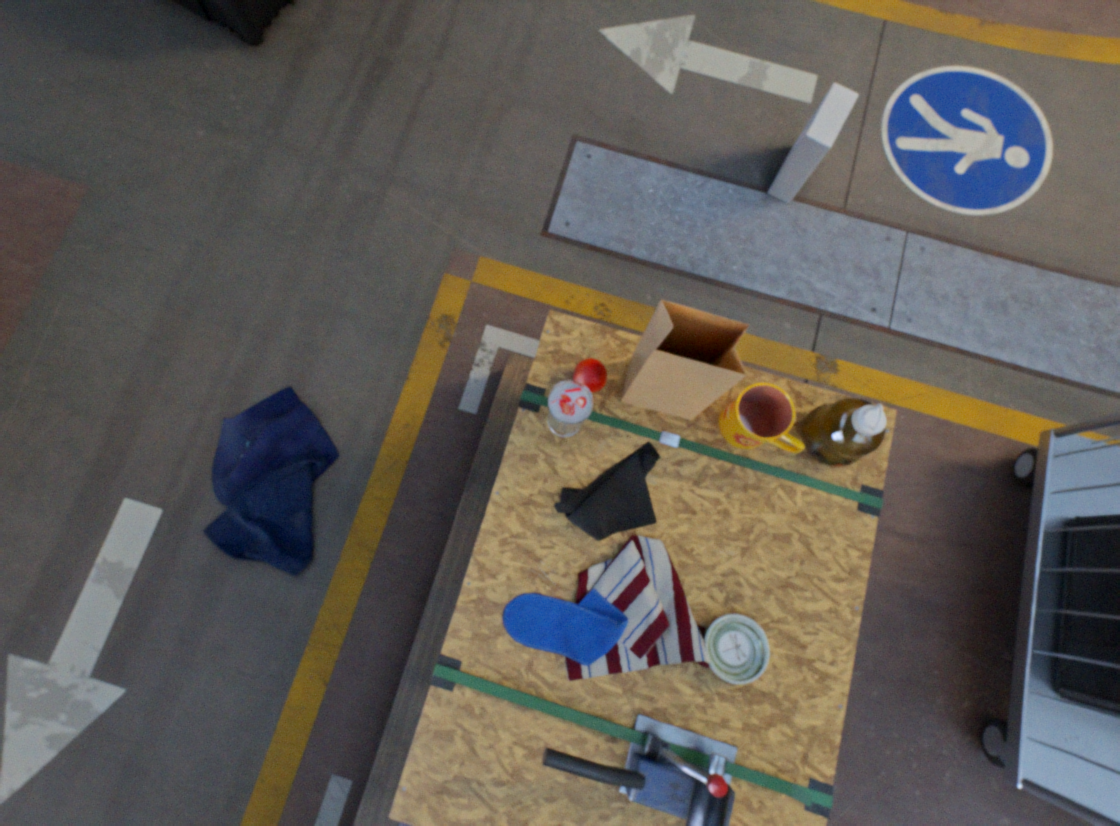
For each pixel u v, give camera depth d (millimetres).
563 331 1139
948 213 1953
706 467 1088
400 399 1785
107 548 1679
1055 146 2011
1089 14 2115
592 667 1011
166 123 1965
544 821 963
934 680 1650
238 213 1903
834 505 1079
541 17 2082
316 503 1716
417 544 1697
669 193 1949
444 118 1991
